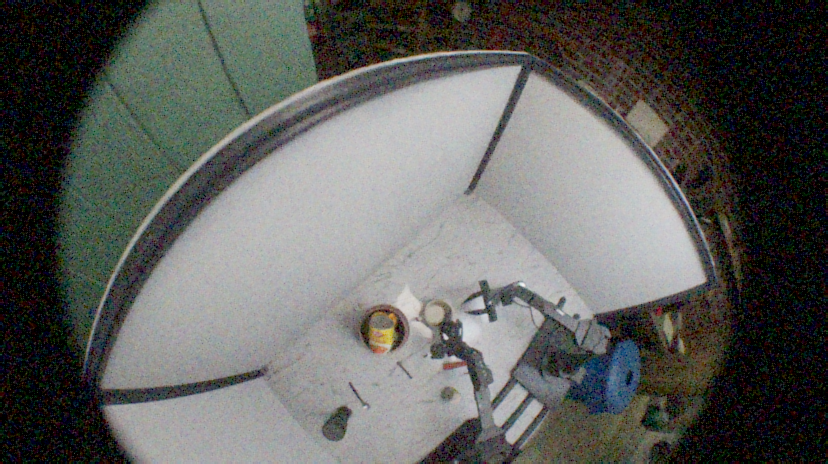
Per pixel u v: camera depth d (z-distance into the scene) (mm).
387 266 863
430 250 899
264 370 619
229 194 169
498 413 595
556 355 620
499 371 679
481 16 897
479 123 522
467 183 950
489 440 359
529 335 739
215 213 167
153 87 61
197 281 188
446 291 825
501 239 933
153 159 110
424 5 807
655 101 358
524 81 437
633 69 366
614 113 273
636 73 365
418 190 569
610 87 603
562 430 980
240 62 133
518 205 857
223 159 120
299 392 619
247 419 368
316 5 1681
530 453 923
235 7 70
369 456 512
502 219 982
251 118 206
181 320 185
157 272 123
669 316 612
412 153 400
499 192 905
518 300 808
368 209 440
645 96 407
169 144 122
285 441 411
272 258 302
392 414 607
